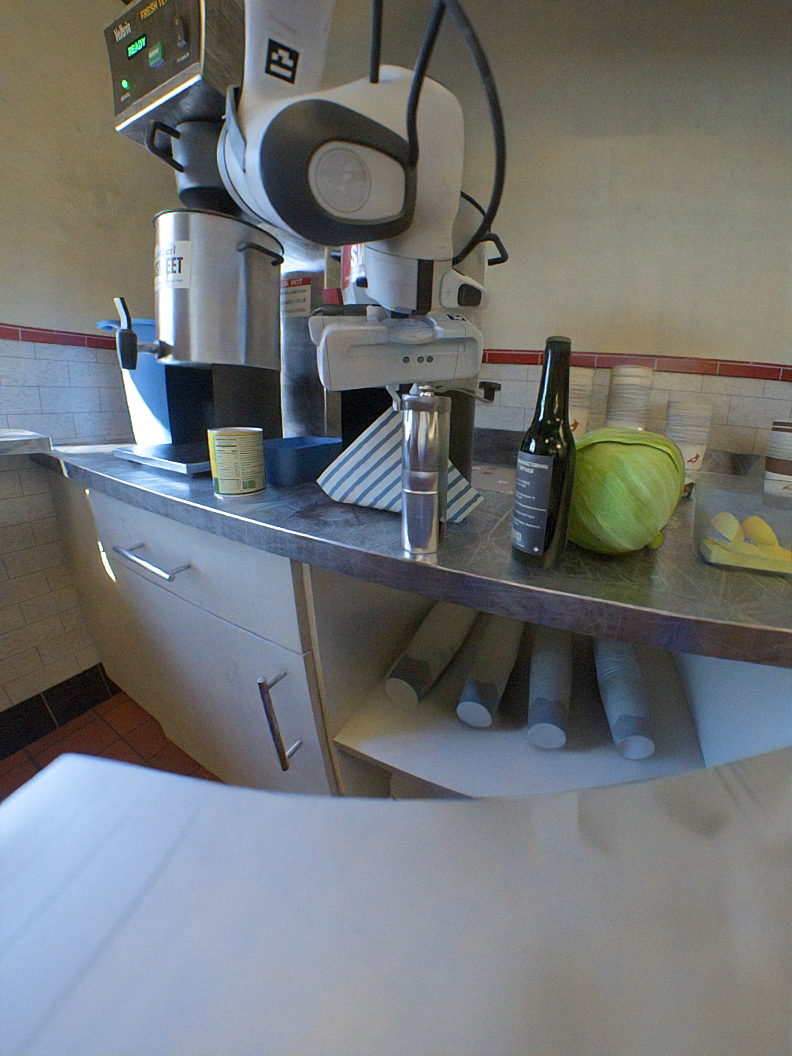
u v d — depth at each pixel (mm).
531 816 107
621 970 62
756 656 241
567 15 662
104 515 537
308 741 459
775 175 625
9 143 540
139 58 411
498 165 178
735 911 71
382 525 400
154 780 94
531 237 803
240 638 454
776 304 680
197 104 435
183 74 392
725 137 637
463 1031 53
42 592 675
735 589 294
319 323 299
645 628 263
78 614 761
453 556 333
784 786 111
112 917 63
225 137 205
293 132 159
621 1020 55
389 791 667
